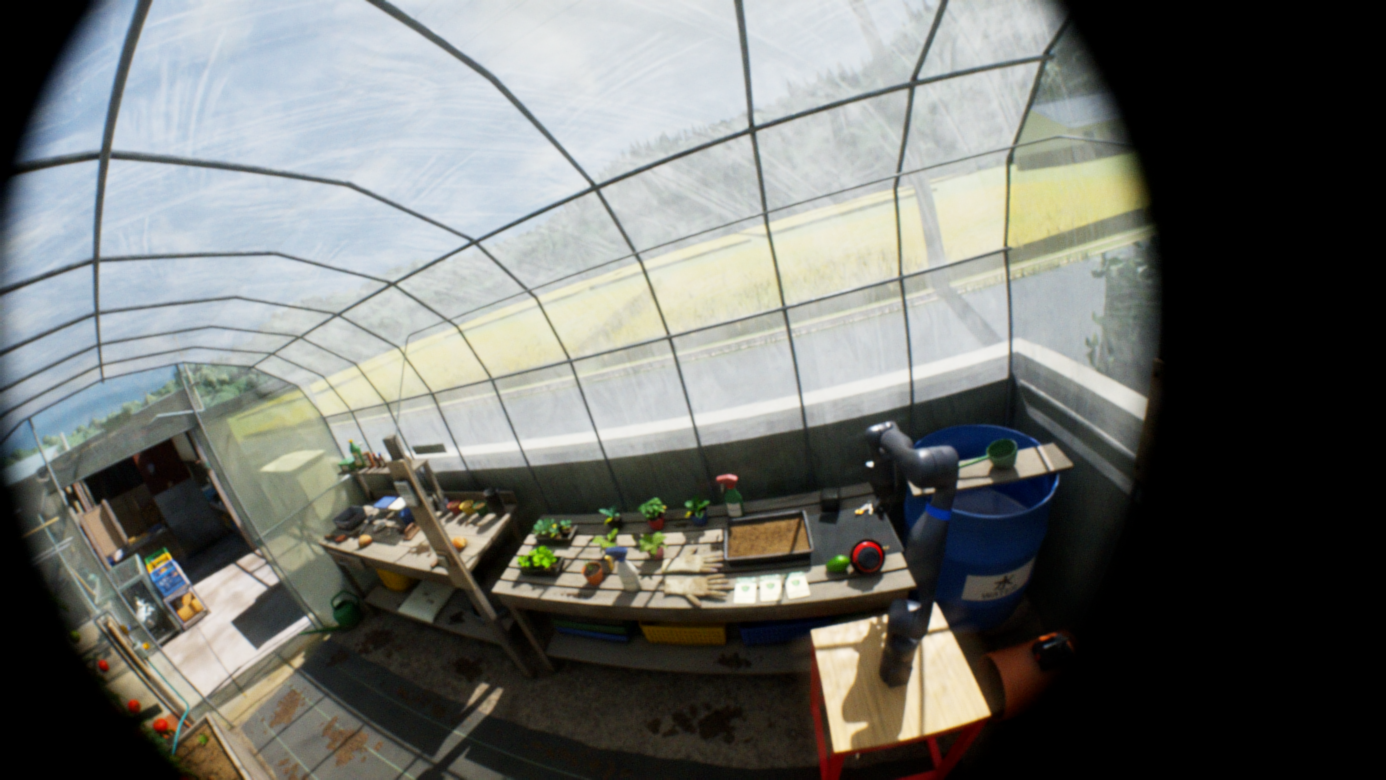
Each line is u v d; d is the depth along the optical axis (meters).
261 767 1.065
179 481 4.197
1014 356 1.091
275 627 2.345
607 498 2.075
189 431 3.558
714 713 1.186
